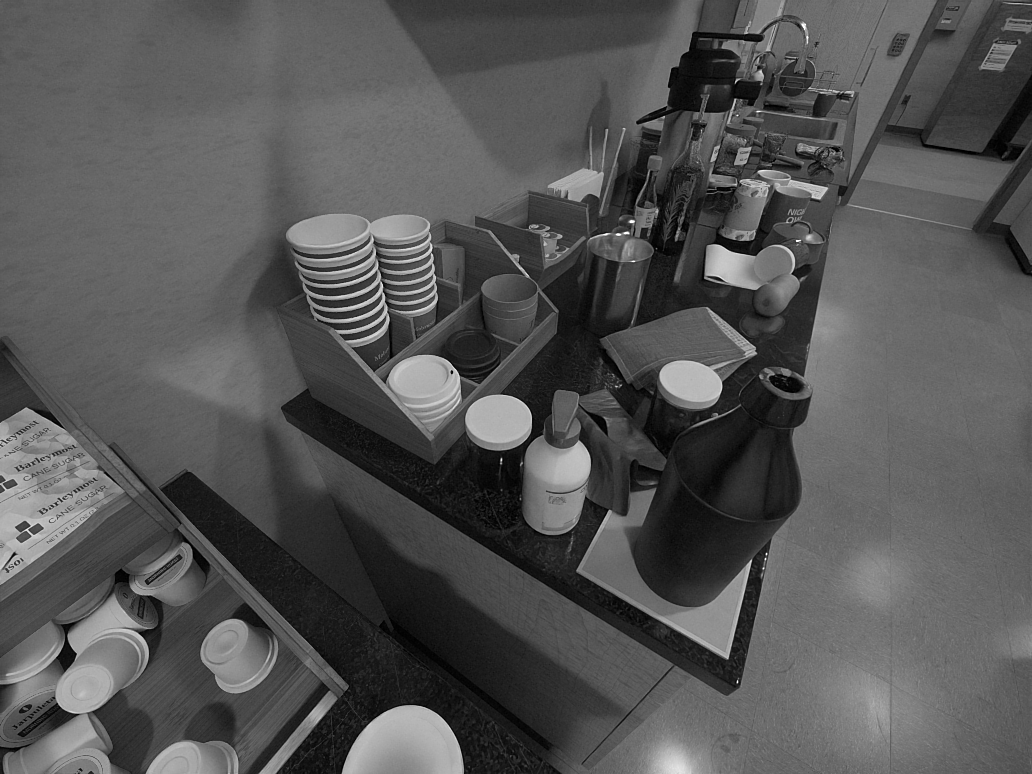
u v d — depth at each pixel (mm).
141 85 359
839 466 1666
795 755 1019
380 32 524
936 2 2875
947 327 2390
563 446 388
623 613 407
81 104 333
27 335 357
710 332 686
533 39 776
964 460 1689
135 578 373
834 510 1521
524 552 451
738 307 809
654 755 1021
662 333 683
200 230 441
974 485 1600
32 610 260
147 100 366
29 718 310
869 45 2745
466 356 596
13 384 305
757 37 910
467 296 794
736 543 318
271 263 520
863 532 1458
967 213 3738
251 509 633
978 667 1152
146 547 316
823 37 2840
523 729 1039
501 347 665
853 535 1449
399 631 1193
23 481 283
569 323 763
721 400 622
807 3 2790
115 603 356
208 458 544
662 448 556
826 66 2913
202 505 487
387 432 551
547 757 1018
